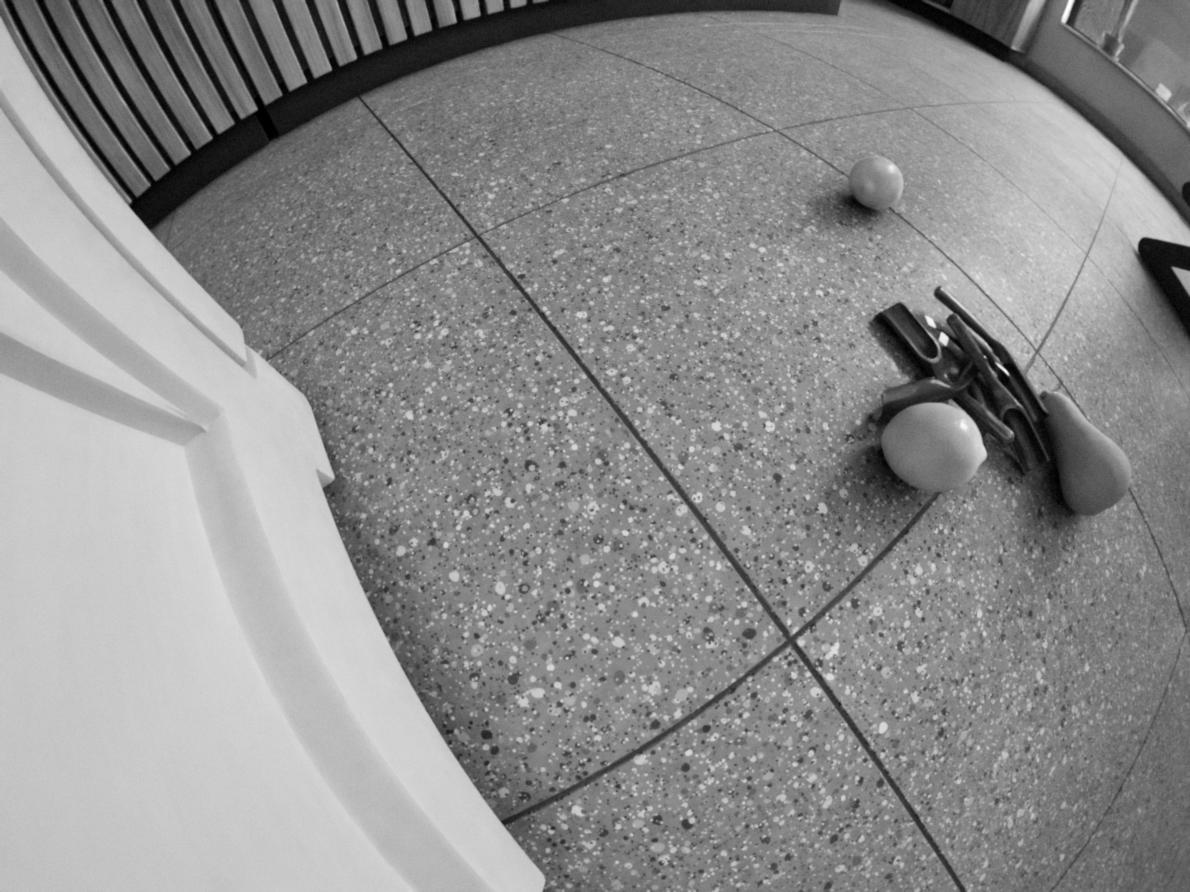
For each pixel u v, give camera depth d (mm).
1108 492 183
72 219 76
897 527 243
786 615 228
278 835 84
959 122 513
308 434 256
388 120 503
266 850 74
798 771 190
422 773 144
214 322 185
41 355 69
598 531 255
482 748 206
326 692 136
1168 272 329
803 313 314
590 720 211
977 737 178
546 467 273
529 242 357
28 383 68
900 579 230
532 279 338
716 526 252
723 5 728
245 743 102
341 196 421
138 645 83
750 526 251
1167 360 289
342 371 312
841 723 199
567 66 544
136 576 97
